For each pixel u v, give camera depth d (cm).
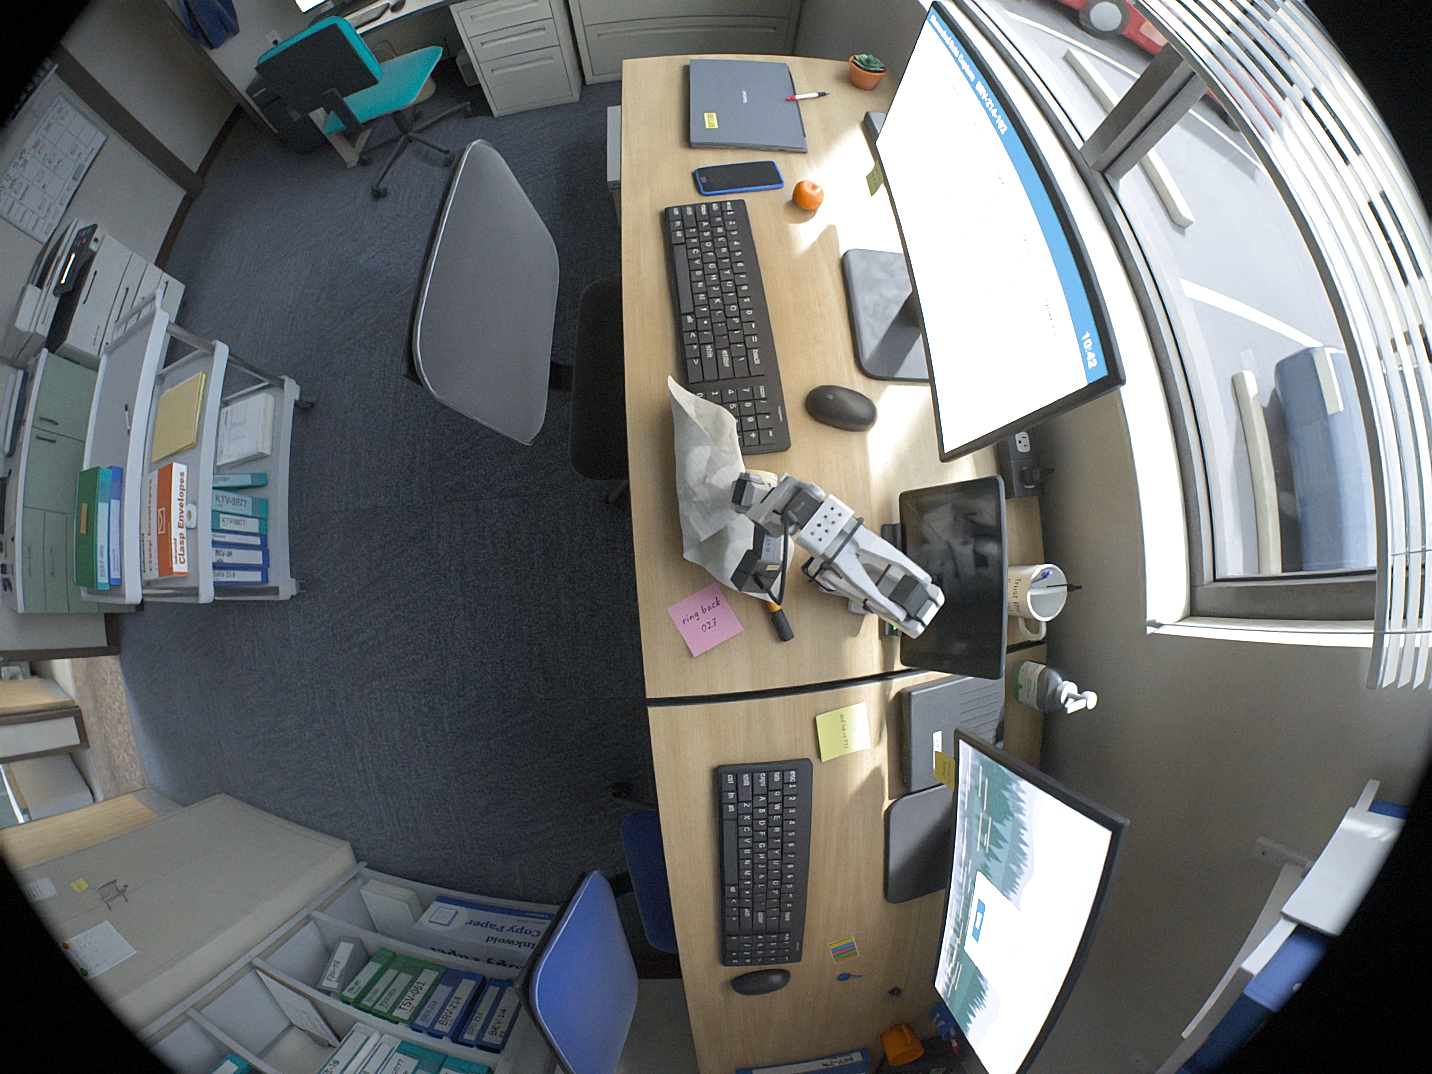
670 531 68.9
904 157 55.1
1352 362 11.3
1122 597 51.7
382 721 133.9
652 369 72.0
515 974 83.3
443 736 133.8
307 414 148.2
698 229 73.3
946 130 42.5
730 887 59.7
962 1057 42.4
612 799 131.8
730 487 63.4
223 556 100.4
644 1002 98.7
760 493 53.1
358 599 139.5
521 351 70.9
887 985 56.6
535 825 130.0
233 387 150.5
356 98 117.9
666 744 64.9
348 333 152.4
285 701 133.5
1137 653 47.3
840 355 72.4
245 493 125.1
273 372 150.9
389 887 115.9
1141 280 48.5
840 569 45.3
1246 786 21.6
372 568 140.9
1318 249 11.8
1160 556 45.5
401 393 148.8
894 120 54.9
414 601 139.7
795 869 59.9
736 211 73.8
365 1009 54.2
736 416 69.1
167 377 94.5
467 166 53.0
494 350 62.8
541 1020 36.6
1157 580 45.1
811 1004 56.3
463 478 144.8
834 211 76.2
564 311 152.1
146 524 82.0
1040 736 64.0
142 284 116.7
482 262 57.6
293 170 168.2
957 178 43.4
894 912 59.8
